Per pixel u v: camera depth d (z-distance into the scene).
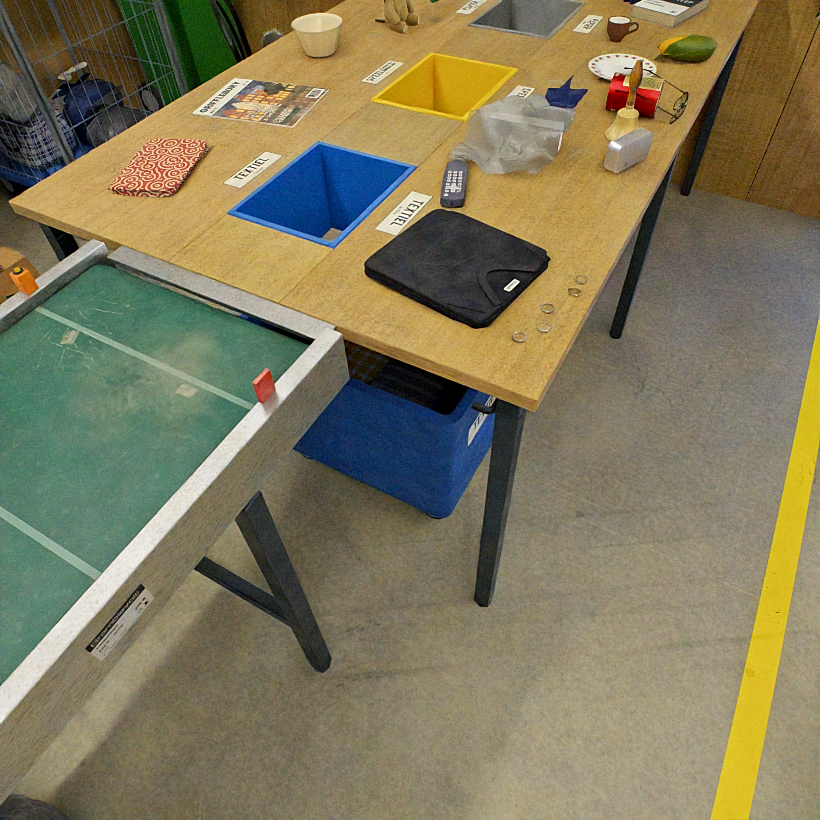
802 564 1.633
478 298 1.014
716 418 1.955
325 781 1.357
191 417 0.897
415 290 1.025
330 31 1.644
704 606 1.573
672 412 1.977
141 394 0.929
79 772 1.383
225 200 1.262
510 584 1.632
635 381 2.067
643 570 1.642
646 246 1.885
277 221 1.361
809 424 1.924
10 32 2.089
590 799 1.315
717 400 2.001
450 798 1.327
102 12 3.155
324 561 1.695
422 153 1.352
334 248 1.144
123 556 0.734
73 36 2.945
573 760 1.364
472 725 1.418
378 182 1.382
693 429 1.931
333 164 1.411
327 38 1.655
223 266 1.121
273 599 1.329
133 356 0.982
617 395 2.031
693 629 1.537
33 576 0.745
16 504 0.812
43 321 1.045
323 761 1.382
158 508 0.801
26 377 0.962
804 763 1.339
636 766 1.351
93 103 2.738
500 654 1.518
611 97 1.392
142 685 1.502
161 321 1.033
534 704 1.442
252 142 1.414
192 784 1.362
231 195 1.273
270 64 1.696
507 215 1.189
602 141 1.357
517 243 1.097
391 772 1.363
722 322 2.231
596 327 2.238
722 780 1.325
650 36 1.726
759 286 2.349
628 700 1.439
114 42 3.274
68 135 2.745
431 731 1.414
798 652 1.490
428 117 1.458
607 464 1.861
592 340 2.197
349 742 1.405
